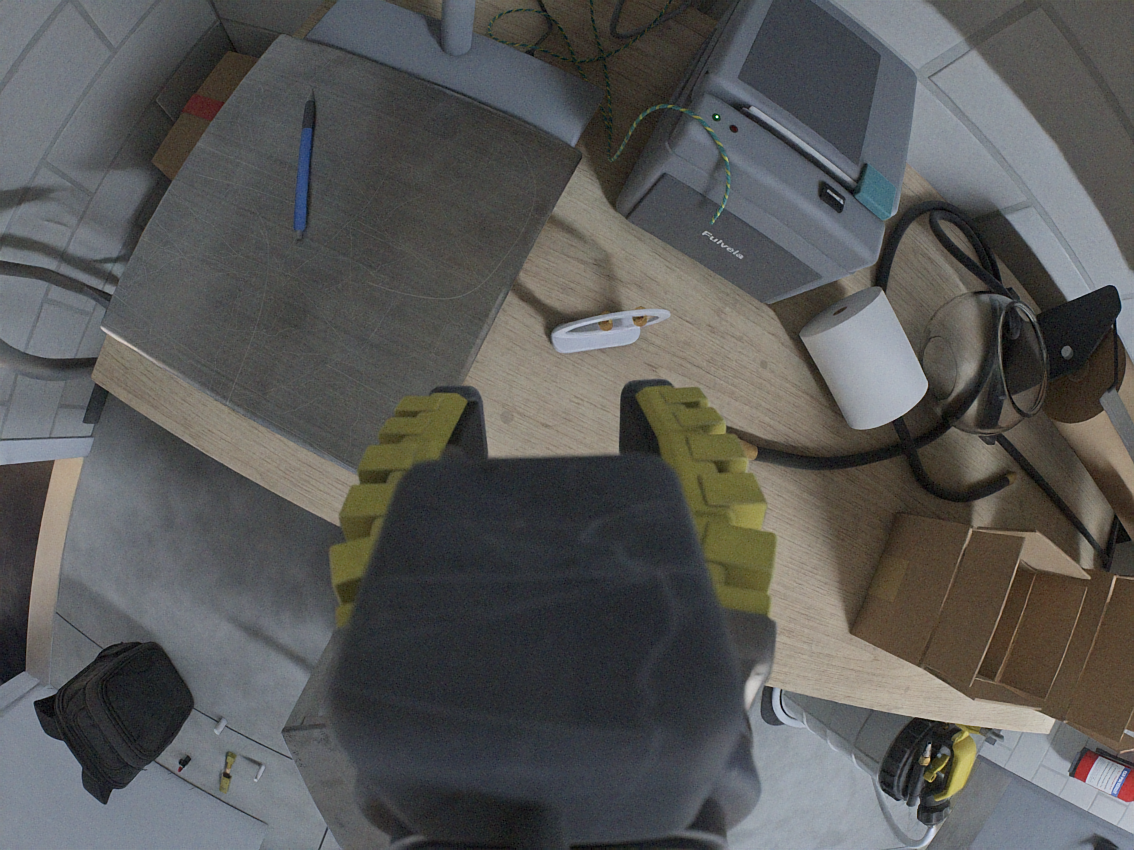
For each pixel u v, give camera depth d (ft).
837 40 1.065
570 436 1.471
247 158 1.107
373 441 1.185
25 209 1.837
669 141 1.086
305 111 1.112
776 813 4.998
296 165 1.138
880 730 3.377
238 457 1.274
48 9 1.157
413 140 1.203
